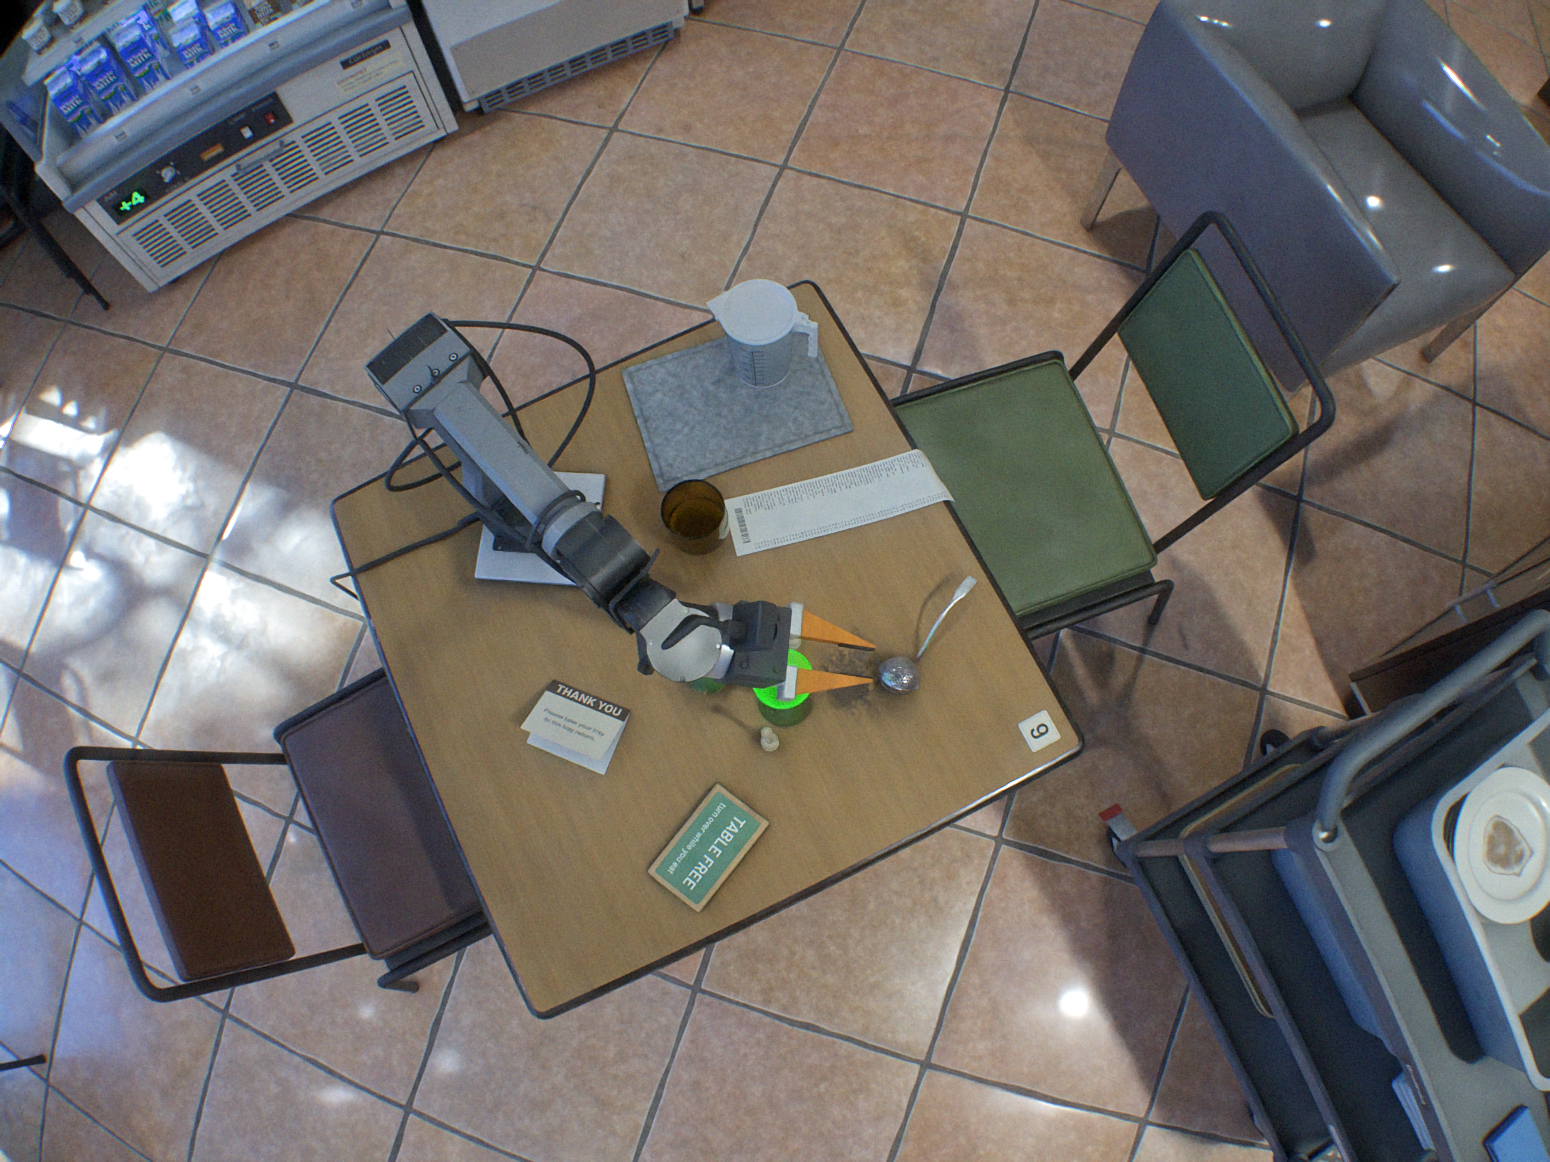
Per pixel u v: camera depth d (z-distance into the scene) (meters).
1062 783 1.871
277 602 1.976
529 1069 1.729
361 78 1.940
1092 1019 1.750
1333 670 1.925
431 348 0.820
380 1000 1.760
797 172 2.254
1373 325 1.650
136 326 2.179
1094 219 2.160
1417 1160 1.207
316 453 2.068
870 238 2.200
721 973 1.780
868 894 1.819
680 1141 1.694
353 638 1.955
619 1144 1.692
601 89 2.338
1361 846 1.024
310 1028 1.740
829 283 2.167
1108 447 2.060
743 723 1.184
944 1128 1.699
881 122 2.297
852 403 1.295
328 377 2.119
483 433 0.800
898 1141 1.695
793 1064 1.735
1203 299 1.272
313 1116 1.691
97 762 1.879
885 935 1.798
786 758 1.173
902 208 2.223
